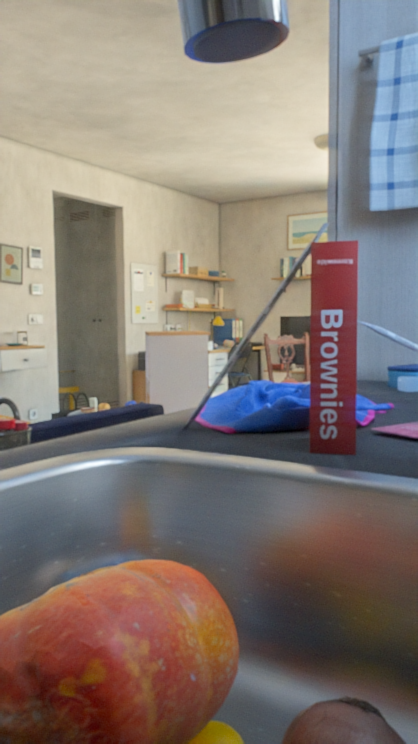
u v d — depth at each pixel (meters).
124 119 4.160
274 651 0.480
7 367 4.318
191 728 0.290
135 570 0.322
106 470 0.522
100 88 3.603
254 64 3.284
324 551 0.456
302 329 6.482
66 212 6.428
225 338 6.981
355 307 0.517
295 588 0.471
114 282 6.147
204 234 6.925
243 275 7.063
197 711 0.289
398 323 1.143
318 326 0.526
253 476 0.485
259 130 4.427
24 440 1.661
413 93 1.048
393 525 0.426
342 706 0.337
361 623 0.443
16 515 0.457
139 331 5.994
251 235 6.968
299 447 0.563
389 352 1.156
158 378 4.498
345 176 1.175
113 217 6.090
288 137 4.603
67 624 0.274
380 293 1.156
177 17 2.768
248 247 7.000
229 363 0.622
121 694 0.260
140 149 4.890
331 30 1.170
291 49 3.105
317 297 0.524
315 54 3.166
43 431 2.043
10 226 4.624
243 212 7.001
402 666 0.428
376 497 0.432
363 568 0.440
